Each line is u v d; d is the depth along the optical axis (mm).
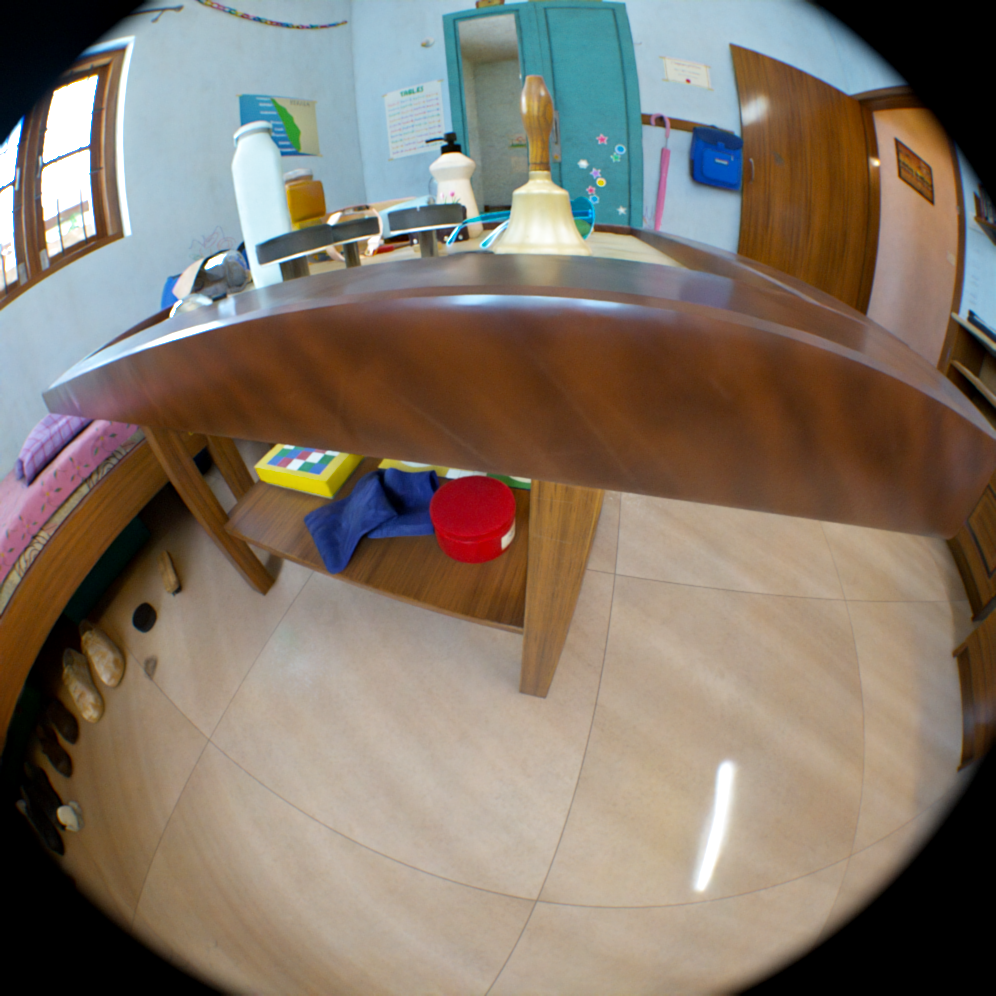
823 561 583
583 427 63
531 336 55
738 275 132
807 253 1248
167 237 883
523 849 306
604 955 127
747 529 697
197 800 300
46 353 527
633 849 278
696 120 1084
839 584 526
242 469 797
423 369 64
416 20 936
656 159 1368
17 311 334
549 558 254
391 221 212
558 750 424
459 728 464
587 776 385
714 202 1404
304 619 619
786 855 163
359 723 468
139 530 754
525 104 167
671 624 560
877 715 269
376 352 65
